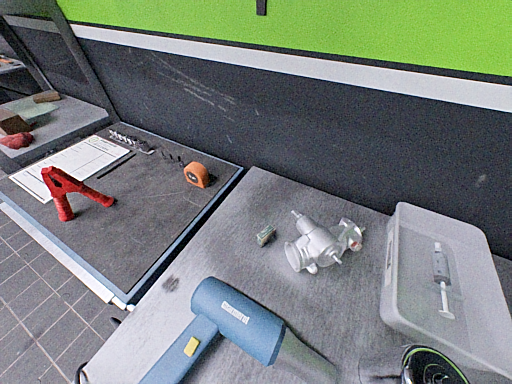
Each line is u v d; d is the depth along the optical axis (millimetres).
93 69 762
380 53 326
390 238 422
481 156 349
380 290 382
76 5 589
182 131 740
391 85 347
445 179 402
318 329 338
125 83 720
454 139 353
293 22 357
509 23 249
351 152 464
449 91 316
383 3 289
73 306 1089
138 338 329
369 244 449
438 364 212
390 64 329
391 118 379
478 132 330
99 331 1012
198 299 317
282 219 495
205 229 474
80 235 477
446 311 337
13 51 1006
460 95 312
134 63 629
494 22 254
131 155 685
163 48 535
